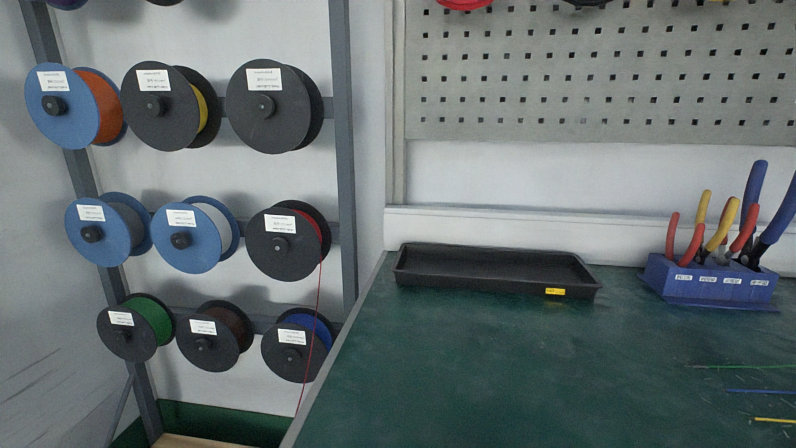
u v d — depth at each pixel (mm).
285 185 846
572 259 670
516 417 344
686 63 596
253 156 836
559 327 490
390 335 470
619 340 463
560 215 679
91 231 722
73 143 684
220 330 776
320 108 649
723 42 579
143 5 765
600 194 739
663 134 635
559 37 613
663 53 644
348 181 698
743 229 529
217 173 865
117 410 933
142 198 922
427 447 312
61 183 836
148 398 1012
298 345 754
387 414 347
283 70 578
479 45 636
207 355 806
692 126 624
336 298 925
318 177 826
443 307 539
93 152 902
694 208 719
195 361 818
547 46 620
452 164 768
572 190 745
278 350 768
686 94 610
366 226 847
